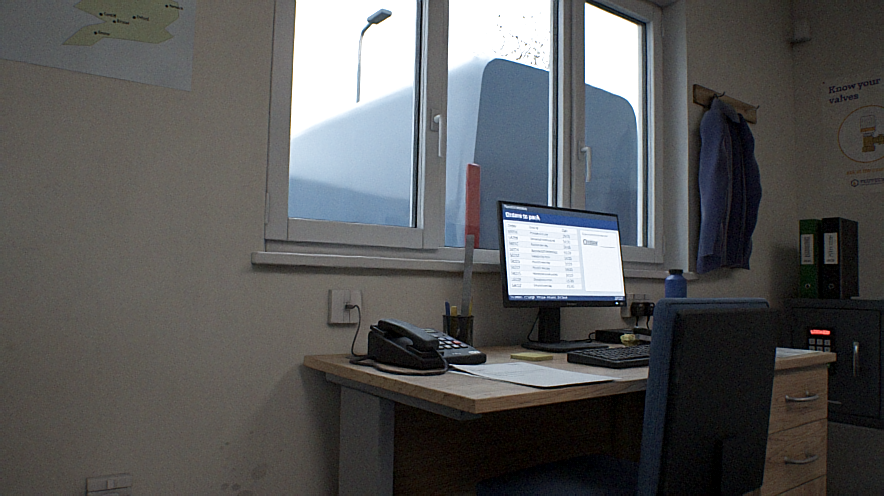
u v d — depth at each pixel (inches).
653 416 44.37
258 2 60.41
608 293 76.28
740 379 49.39
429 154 76.42
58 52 50.07
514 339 78.73
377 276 67.40
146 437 53.30
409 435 60.27
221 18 58.23
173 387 54.79
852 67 117.79
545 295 70.36
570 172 92.39
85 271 50.97
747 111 113.63
